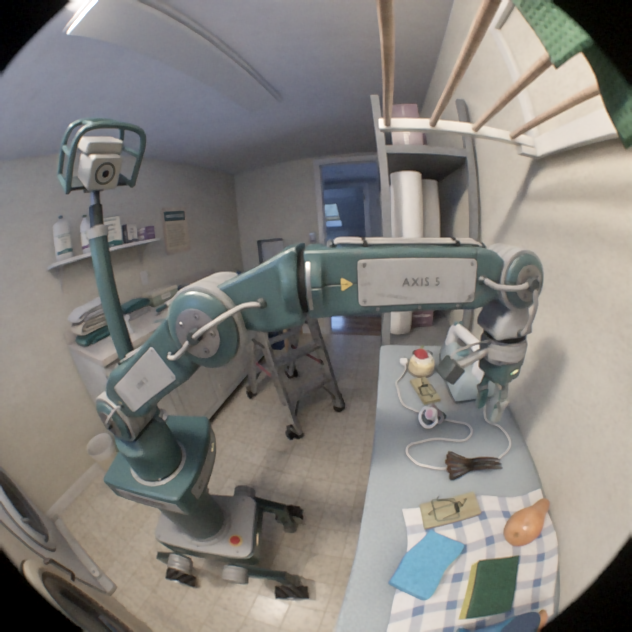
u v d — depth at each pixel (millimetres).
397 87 893
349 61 693
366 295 223
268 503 771
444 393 545
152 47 326
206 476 468
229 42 483
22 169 444
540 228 327
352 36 506
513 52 153
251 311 241
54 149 601
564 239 253
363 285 220
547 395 295
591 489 91
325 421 1653
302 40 537
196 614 333
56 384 849
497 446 347
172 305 235
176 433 543
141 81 530
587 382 186
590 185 148
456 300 213
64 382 911
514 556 114
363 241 225
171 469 413
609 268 145
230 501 666
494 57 228
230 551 472
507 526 166
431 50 507
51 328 852
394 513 282
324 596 514
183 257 2039
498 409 251
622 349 116
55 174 707
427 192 831
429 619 87
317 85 921
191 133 1272
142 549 599
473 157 568
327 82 892
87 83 334
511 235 460
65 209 862
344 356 2518
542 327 342
